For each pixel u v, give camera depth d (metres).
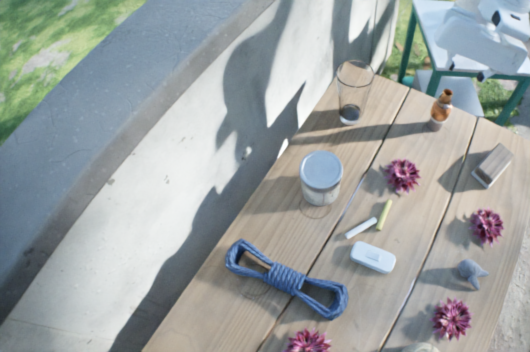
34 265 0.410
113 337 0.694
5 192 0.441
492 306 0.585
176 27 0.564
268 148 0.987
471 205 0.696
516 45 0.559
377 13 1.322
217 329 0.646
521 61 0.583
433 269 0.644
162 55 0.530
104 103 0.495
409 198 0.728
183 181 0.692
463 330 0.550
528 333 1.111
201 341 0.637
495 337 1.131
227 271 0.704
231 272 0.702
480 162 0.743
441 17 1.127
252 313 0.655
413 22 1.264
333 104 0.881
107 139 0.459
